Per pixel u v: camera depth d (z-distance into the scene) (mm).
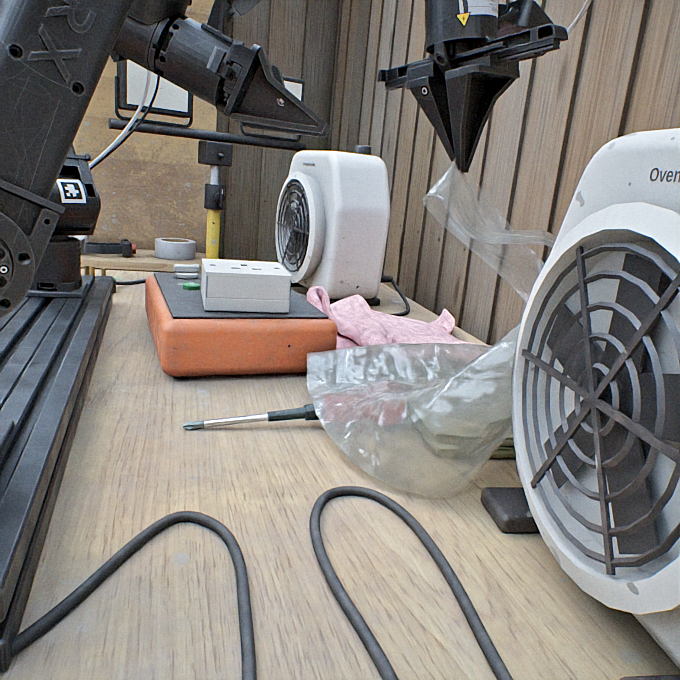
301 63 1844
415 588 318
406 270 1267
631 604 255
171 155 1739
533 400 347
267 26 1791
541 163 806
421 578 327
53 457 351
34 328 571
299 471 431
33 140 294
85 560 315
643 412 266
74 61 297
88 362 564
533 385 348
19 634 256
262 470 427
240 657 263
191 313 585
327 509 385
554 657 280
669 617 262
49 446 348
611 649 288
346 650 272
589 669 275
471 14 451
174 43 510
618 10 671
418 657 272
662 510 264
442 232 1096
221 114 1824
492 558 351
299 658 265
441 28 461
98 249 1571
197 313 587
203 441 463
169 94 1338
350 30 1712
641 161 296
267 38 1800
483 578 332
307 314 626
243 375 618
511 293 874
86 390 525
